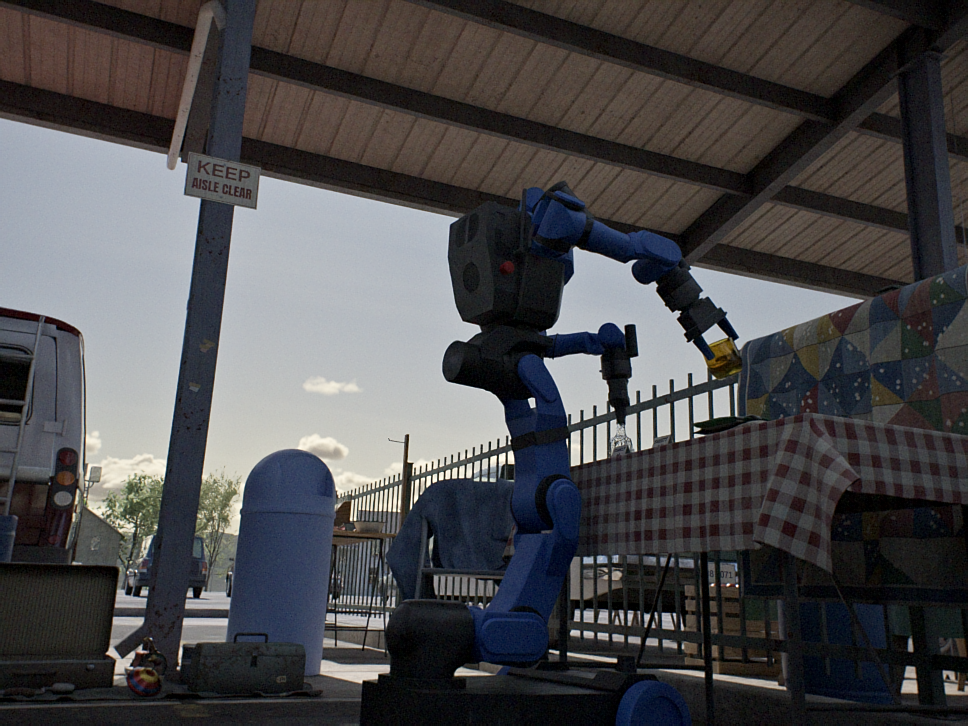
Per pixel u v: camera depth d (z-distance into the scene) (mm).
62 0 6655
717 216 9377
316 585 4316
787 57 7546
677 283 2097
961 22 6892
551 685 2243
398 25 7033
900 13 6937
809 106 7900
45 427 5091
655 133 8322
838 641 2991
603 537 2340
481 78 7573
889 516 2374
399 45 7217
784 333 2883
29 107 7450
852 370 2606
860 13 7167
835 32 7328
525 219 2383
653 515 2160
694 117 8139
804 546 1686
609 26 7138
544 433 2374
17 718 2687
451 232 2517
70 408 5211
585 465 2506
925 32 7182
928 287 2405
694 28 7208
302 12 6890
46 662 3370
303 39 7134
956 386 2276
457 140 8260
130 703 3088
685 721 2137
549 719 2011
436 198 8747
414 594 3240
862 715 2563
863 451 1770
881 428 1811
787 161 8508
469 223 2438
